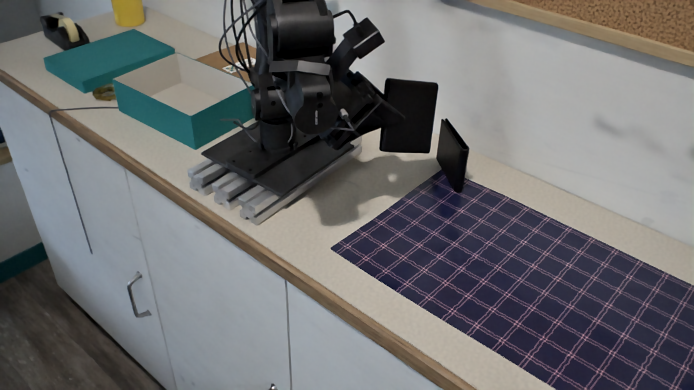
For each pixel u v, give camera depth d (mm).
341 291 908
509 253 979
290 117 1067
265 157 1083
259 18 964
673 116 935
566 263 963
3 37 2290
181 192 1091
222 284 1142
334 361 984
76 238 1639
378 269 945
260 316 1094
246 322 1145
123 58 1451
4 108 1558
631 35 908
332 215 1048
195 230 1117
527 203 1085
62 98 1353
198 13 1644
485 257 971
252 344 1172
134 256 1397
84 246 1622
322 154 1112
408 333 848
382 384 916
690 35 859
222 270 1115
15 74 1440
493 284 924
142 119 1269
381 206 1070
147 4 1795
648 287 925
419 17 1168
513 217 1052
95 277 1682
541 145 1113
